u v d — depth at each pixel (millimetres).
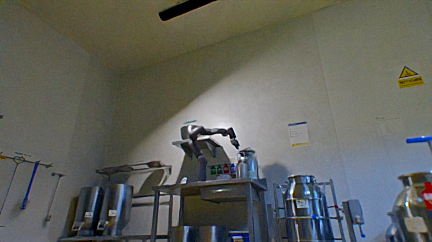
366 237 2314
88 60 4122
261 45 3571
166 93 4028
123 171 3708
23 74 3186
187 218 3103
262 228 2699
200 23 3584
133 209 3492
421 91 2549
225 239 2821
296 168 2770
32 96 3230
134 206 3503
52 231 3179
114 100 4482
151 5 3308
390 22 2923
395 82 2672
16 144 2979
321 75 3034
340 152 2646
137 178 3658
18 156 2977
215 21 3551
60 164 3398
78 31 3740
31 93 3226
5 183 2828
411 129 2467
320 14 3345
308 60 3178
